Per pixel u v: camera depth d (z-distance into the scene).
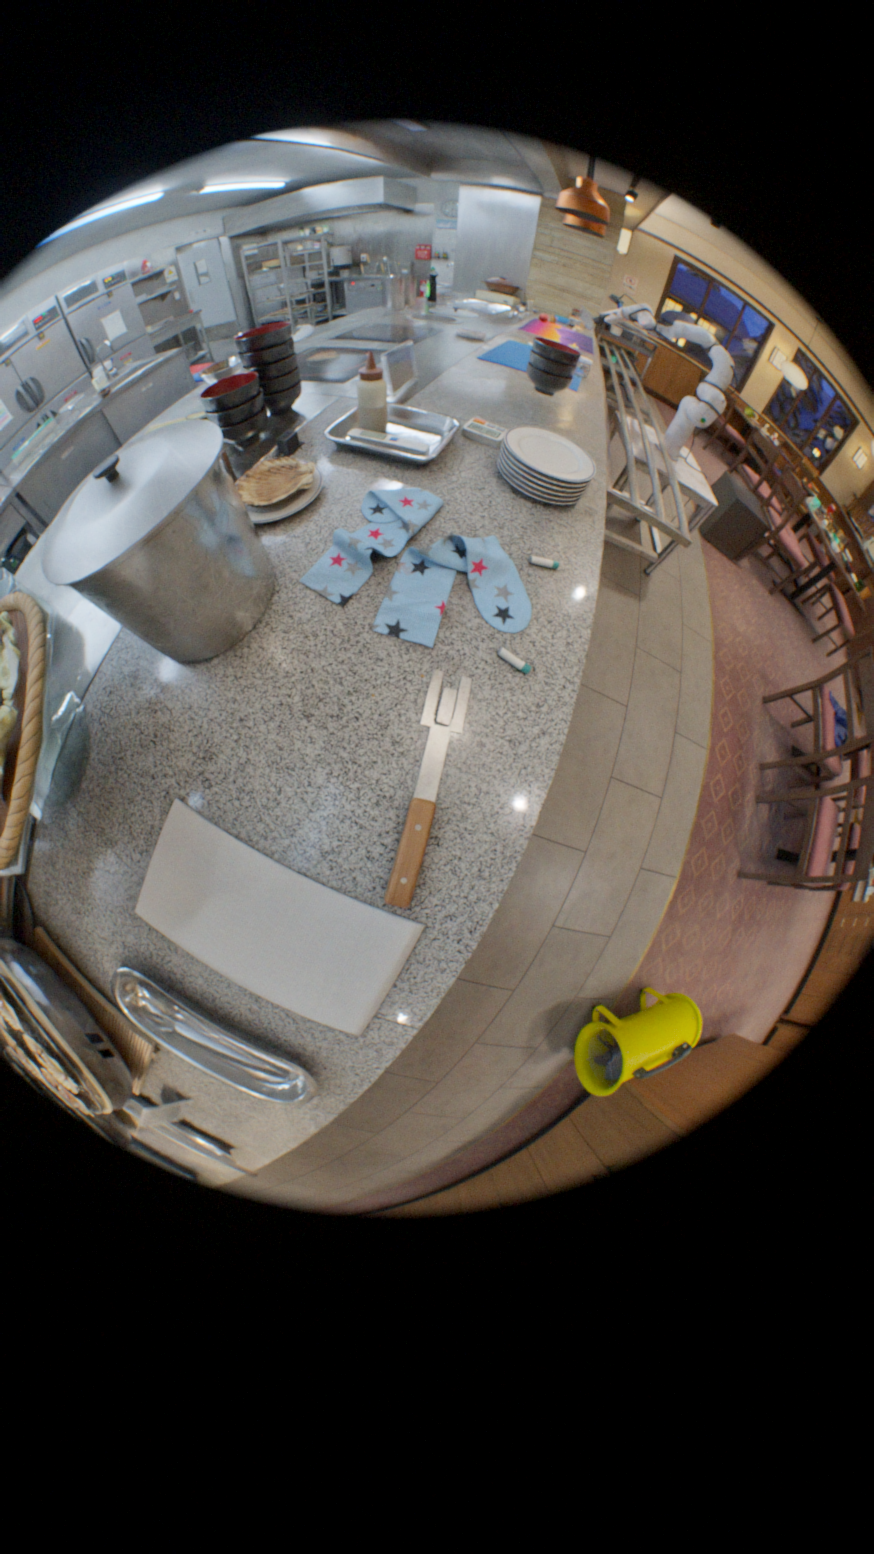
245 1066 0.167
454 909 0.274
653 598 1.317
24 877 0.235
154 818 0.299
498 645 0.372
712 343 0.382
